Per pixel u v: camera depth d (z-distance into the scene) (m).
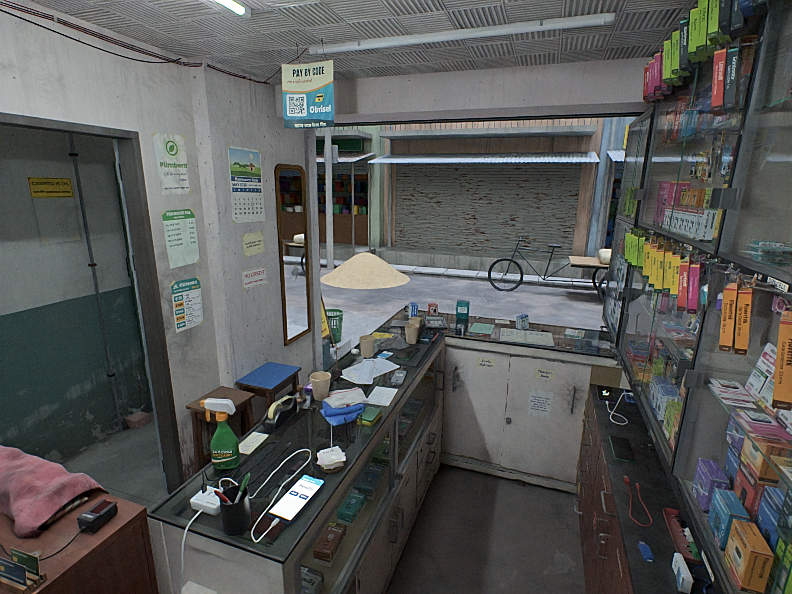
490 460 2.628
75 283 2.709
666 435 1.425
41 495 1.046
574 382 2.320
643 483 1.497
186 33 1.819
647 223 1.843
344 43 1.890
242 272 2.593
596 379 2.270
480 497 2.479
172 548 1.112
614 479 1.515
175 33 1.814
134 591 1.096
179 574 1.128
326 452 1.314
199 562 1.087
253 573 1.026
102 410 2.964
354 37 1.832
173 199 2.182
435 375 2.472
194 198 2.311
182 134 2.195
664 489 1.468
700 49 1.148
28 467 1.110
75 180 2.649
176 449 2.356
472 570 2.004
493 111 2.411
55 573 0.913
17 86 1.508
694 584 1.114
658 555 1.201
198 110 2.234
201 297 2.428
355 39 1.854
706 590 1.098
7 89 1.481
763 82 0.950
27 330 2.478
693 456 1.096
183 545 1.051
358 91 2.541
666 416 1.445
